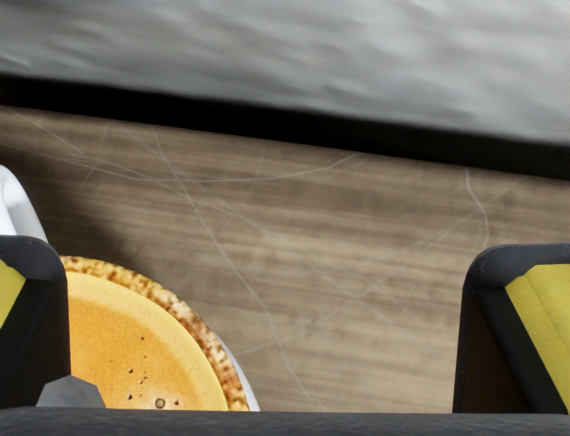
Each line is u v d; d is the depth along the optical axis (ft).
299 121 1.068
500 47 0.869
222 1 0.884
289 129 1.090
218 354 0.788
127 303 0.806
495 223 0.934
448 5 0.827
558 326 0.423
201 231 0.964
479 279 0.456
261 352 0.938
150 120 1.132
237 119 1.090
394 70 0.938
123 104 1.107
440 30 0.863
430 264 0.934
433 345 0.921
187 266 0.960
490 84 0.928
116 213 0.977
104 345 0.804
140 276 0.807
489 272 0.455
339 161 0.961
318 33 0.903
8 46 1.031
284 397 0.928
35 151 0.997
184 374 0.793
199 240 0.963
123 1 0.913
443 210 0.942
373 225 0.947
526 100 0.942
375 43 0.901
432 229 0.940
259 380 0.934
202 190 0.971
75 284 0.813
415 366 0.920
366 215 0.949
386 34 0.884
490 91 0.939
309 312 0.939
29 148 0.998
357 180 0.956
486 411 0.439
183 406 0.788
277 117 1.069
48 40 1.005
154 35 0.959
